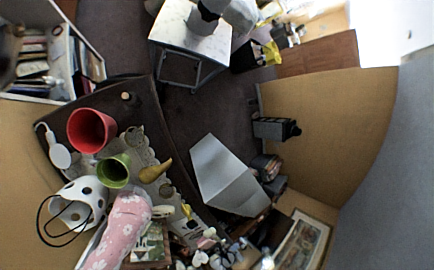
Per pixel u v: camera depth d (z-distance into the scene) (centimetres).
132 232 11.0
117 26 37.0
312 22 149.7
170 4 20.0
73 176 10.7
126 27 42.8
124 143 21.4
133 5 34.9
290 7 122.3
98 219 9.2
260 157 194.5
